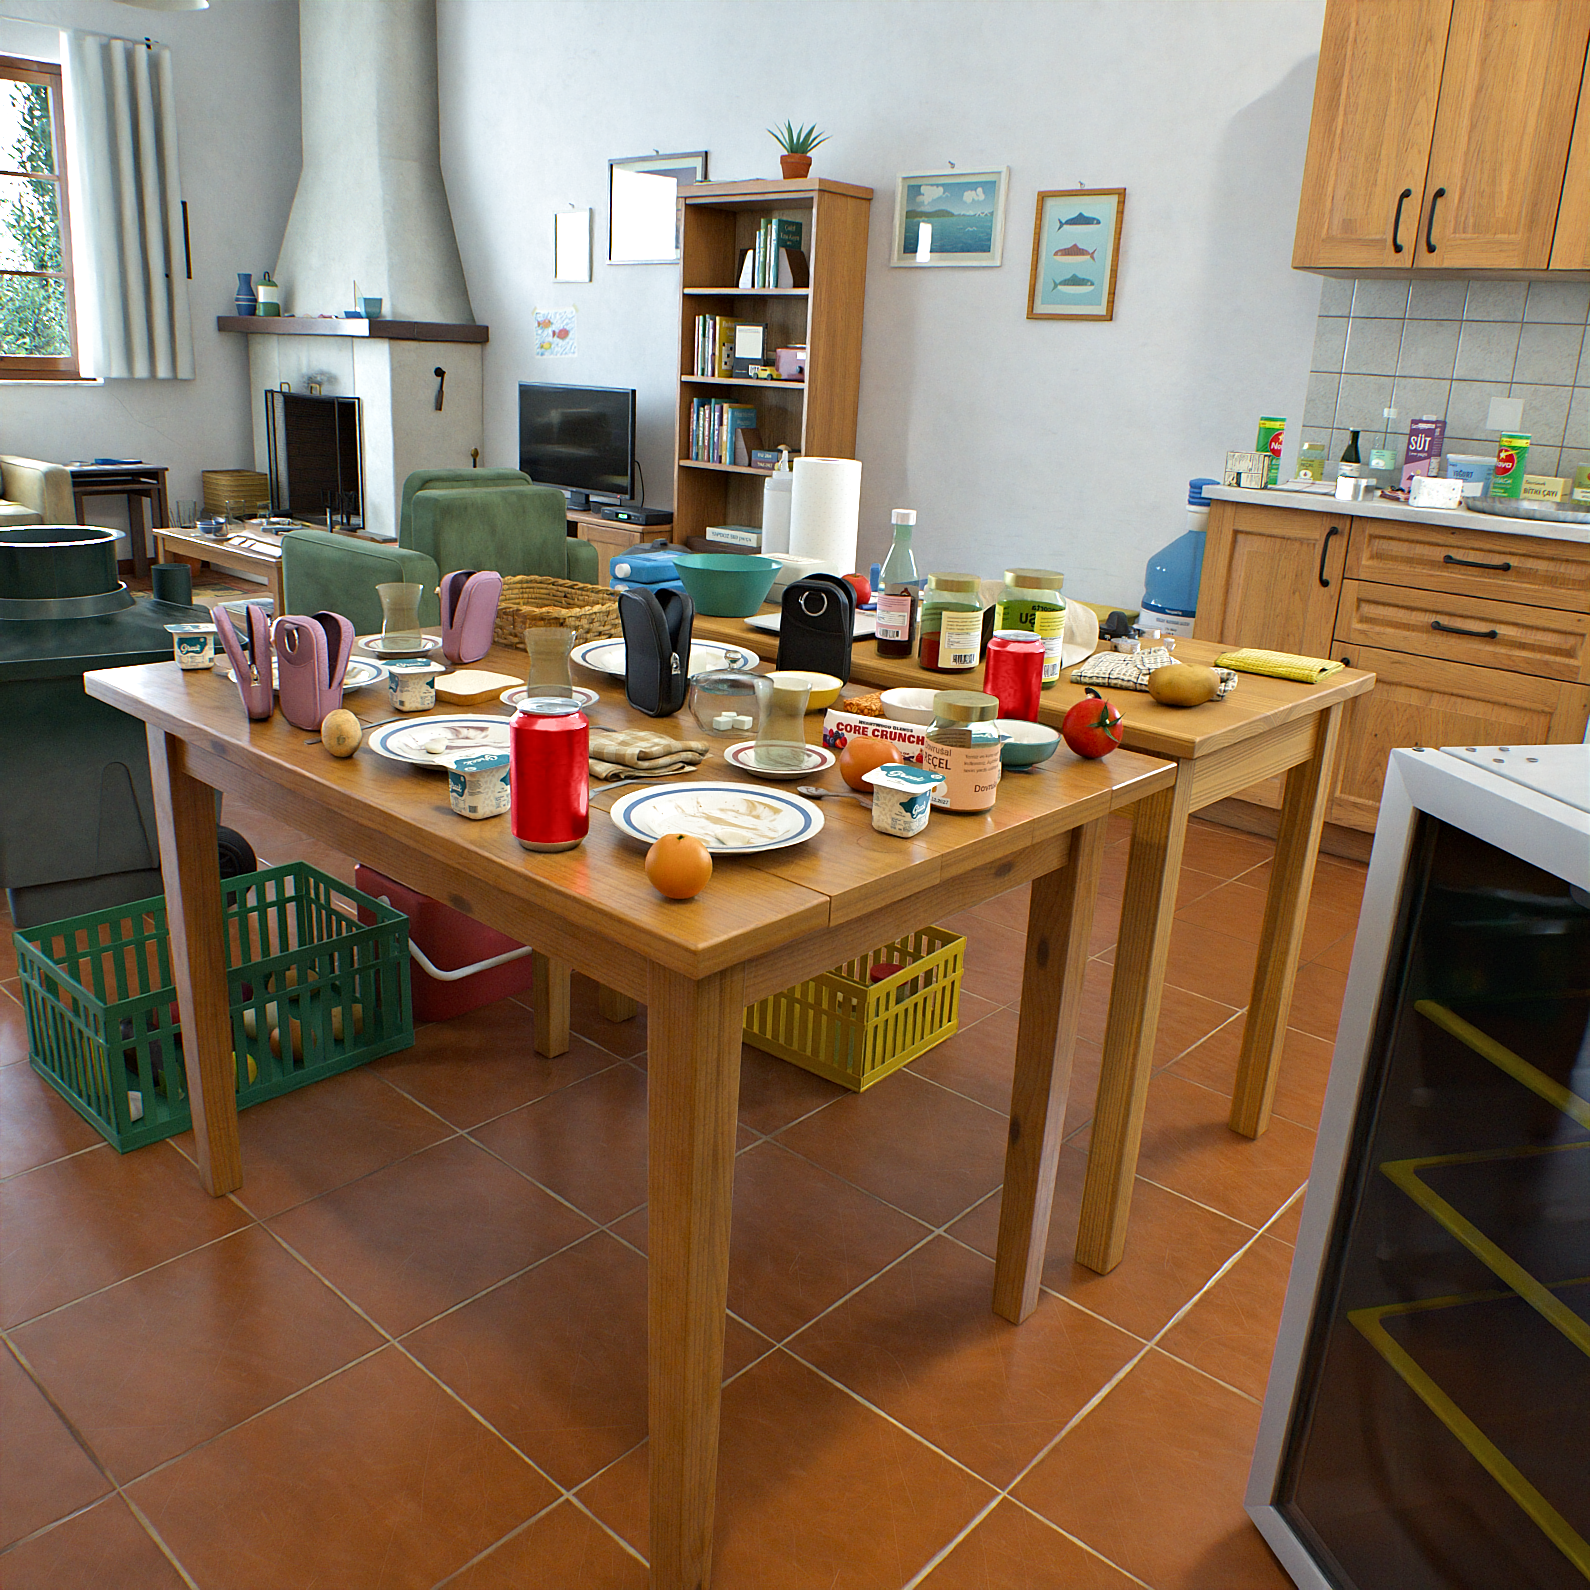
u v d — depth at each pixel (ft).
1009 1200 5.480
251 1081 6.962
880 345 15.651
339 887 7.789
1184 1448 4.975
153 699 5.117
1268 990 6.845
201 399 22.006
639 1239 6.025
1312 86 11.943
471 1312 5.505
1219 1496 4.760
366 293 19.967
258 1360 5.169
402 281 19.743
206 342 21.841
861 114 15.201
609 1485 4.686
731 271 16.781
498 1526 4.492
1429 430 11.460
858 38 15.027
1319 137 10.984
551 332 19.448
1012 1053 7.853
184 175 20.946
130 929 8.856
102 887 8.959
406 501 12.445
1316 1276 4.223
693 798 4.134
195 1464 4.663
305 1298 5.526
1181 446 13.449
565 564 13.221
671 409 18.126
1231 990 8.807
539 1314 5.516
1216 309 12.938
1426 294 11.663
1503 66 9.998
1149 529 13.856
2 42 18.662
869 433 16.004
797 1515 4.603
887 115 14.975
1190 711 5.470
